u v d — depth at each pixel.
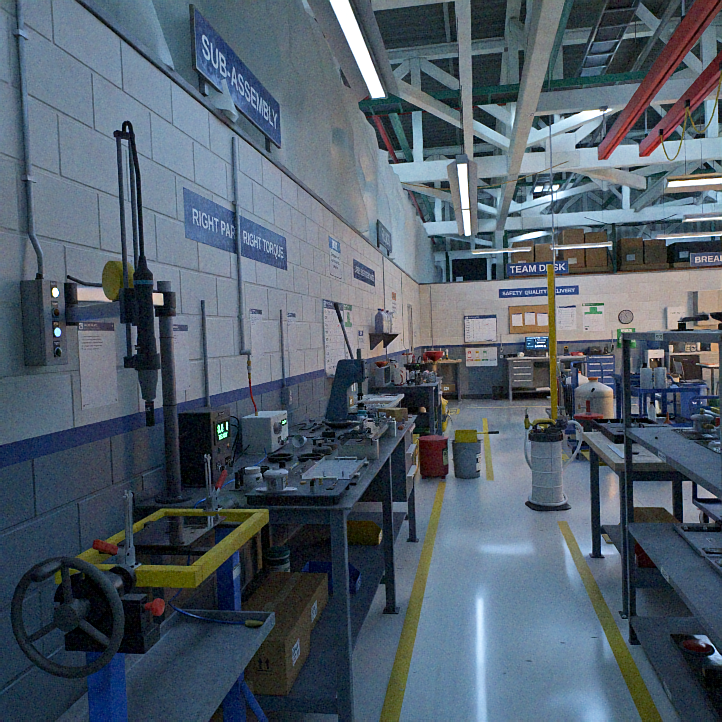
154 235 2.641
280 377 4.265
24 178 1.865
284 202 4.501
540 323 14.623
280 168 4.386
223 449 2.802
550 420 5.569
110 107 2.348
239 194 3.623
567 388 8.528
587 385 8.463
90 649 1.388
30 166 1.881
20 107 1.877
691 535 2.877
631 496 3.125
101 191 2.279
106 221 2.298
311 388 5.049
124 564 1.573
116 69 2.396
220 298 3.304
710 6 4.824
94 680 1.467
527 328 14.675
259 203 3.958
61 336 1.914
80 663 2.070
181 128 2.921
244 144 3.729
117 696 1.482
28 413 1.868
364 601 3.230
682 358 13.600
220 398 3.261
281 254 4.369
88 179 2.199
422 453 6.870
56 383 1.997
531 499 5.608
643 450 3.651
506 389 14.831
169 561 2.677
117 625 1.331
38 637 1.371
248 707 2.414
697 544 2.757
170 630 2.137
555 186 17.171
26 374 1.871
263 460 3.233
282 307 4.360
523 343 14.725
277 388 4.193
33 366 1.896
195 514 2.097
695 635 2.846
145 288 1.657
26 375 1.871
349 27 3.613
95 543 1.469
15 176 1.853
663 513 4.010
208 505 2.103
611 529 4.230
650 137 8.422
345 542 2.336
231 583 2.193
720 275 13.992
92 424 2.175
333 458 3.214
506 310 14.759
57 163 2.036
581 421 7.625
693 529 2.941
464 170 6.884
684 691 2.478
